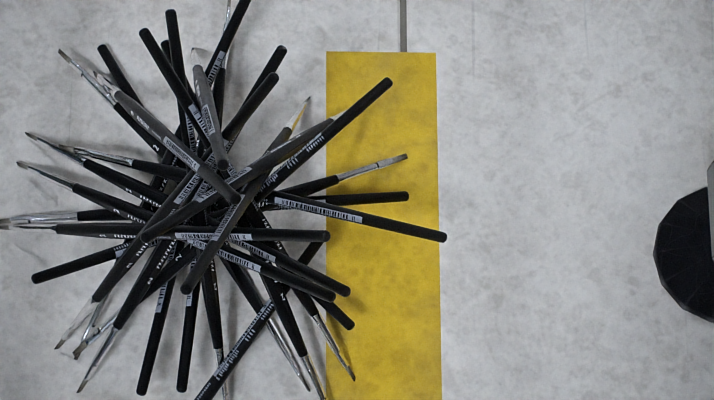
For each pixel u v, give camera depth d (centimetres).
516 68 82.1
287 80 81.5
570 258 79.8
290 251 79.3
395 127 81.0
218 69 77.6
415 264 79.3
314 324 78.4
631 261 79.9
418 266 79.3
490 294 79.2
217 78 78.6
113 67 80.6
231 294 78.6
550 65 82.2
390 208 80.0
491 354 78.5
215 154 66.0
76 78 81.0
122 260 73.6
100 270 78.7
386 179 80.3
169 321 78.2
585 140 81.3
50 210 79.3
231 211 70.8
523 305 79.1
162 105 80.9
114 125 80.5
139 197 76.6
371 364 78.0
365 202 78.3
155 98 80.9
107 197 76.3
